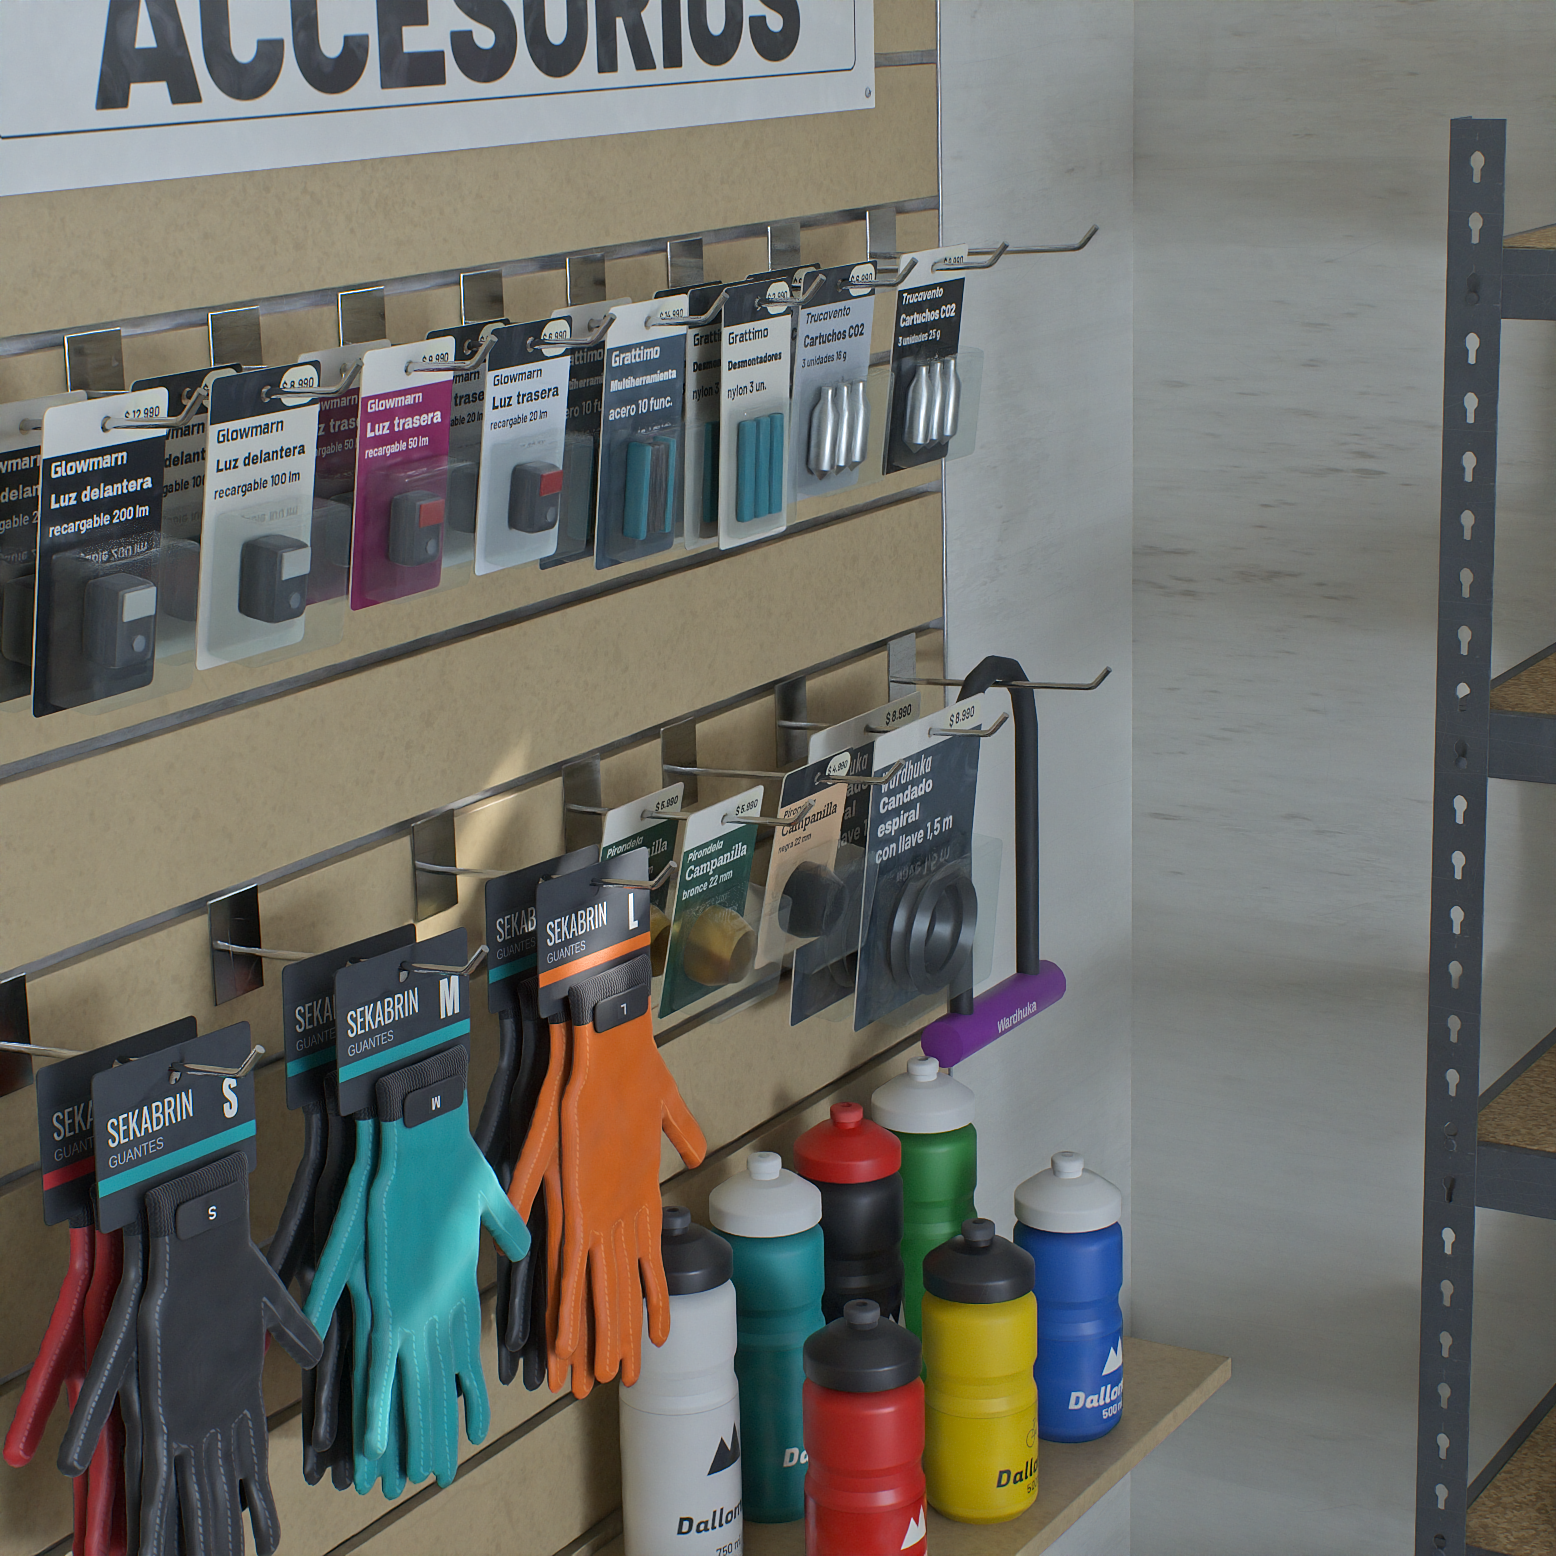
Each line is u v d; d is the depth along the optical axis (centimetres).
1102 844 270.4
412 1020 168.1
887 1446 196.2
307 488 158.3
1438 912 219.9
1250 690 266.8
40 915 159.7
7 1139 159.3
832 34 215.3
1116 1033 276.7
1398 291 253.1
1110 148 258.1
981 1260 208.3
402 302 179.4
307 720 176.0
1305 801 266.4
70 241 156.7
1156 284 263.3
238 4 164.8
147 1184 151.6
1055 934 264.3
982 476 245.0
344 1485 172.6
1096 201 257.0
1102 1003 273.6
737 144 207.3
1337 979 268.4
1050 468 254.8
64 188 155.5
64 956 163.1
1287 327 258.4
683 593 207.2
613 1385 209.7
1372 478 257.5
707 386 189.6
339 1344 168.6
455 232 182.8
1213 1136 277.5
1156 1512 288.6
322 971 166.7
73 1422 149.2
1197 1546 287.2
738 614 213.3
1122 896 274.9
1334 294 255.8
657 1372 199.9
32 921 159.3
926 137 228.4
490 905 179.1
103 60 156.9
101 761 162.3
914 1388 197.5
